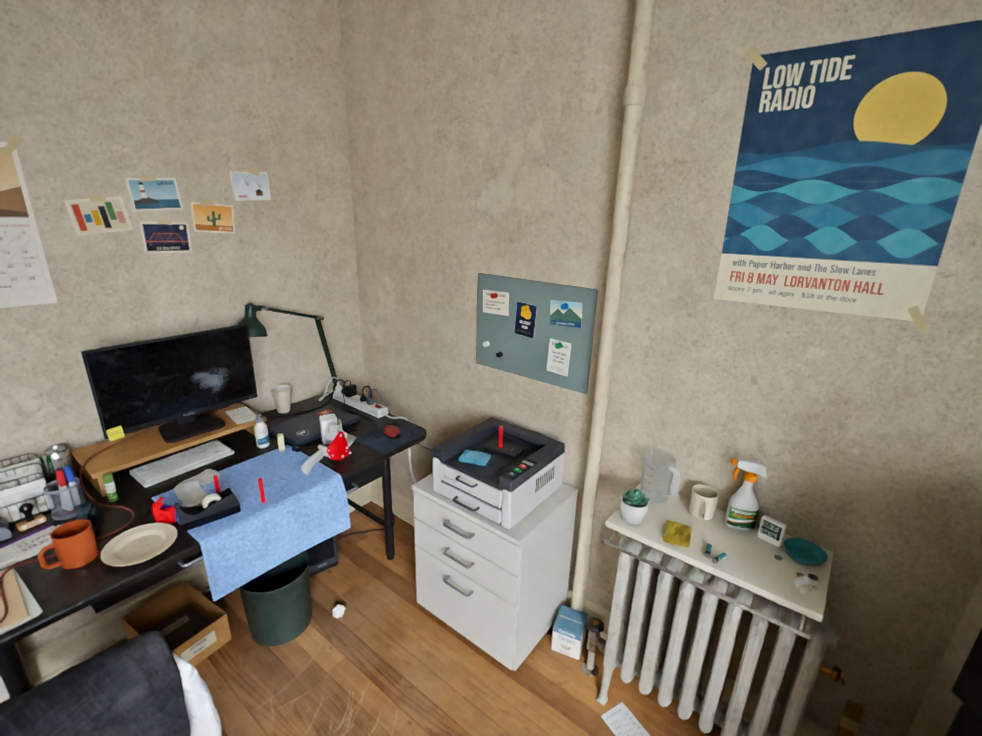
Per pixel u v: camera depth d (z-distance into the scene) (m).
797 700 1.254
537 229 1.692
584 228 1.582
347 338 2.426
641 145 1.407
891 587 1.294
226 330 1.773
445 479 1.716
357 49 2.008
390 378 2.430
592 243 1.578
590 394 1.726
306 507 1.568
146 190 1.628
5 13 1.297
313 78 1.993
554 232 1.654
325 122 2.077
